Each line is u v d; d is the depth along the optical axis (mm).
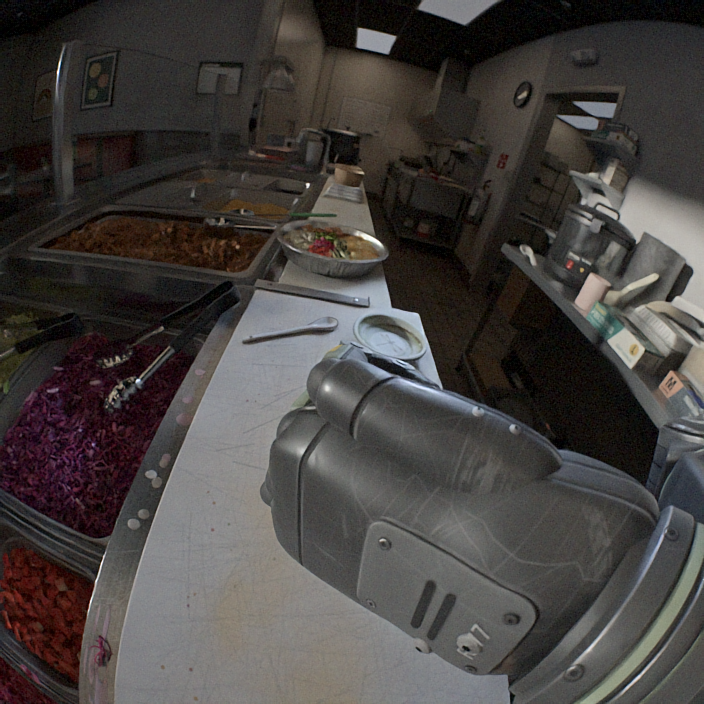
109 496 248
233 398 285
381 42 3555
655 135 974
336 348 108
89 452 275
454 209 3464
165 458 231
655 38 618
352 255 563
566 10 1144
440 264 3659
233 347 340
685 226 897
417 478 65
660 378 733
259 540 190
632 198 1227
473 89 3485
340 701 112
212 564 167
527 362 1959
